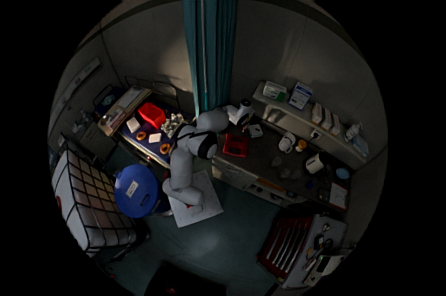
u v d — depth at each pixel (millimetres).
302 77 700
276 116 1100
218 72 710
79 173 835
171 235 1453
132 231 1113
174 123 1208
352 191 854
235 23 558
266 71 815
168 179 705
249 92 1046
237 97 1155
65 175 623
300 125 1024
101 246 555
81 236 401
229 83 994
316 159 908
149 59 1199
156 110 1317
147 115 1383
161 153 1165
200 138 543
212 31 460
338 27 250
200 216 948
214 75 686
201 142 532
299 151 1100
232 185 1703
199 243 1424
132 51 1165
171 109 1425
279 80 819
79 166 872
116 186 912
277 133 1234
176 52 1002
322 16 272
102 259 580
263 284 1058
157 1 537
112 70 1634
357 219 564
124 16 675
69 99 1004
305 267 536
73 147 1277
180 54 1007
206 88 719
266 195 1648
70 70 745
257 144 1170
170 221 1549
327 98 691
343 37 283
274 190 1336
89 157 1707
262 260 1087
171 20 714
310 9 285
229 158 1102
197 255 1335
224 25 486
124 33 919
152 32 862
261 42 655
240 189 1685
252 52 745
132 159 1964
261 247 1386
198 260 1298
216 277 1166
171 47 968
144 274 1060
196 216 939
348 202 844
